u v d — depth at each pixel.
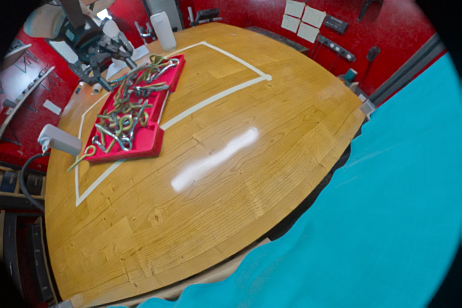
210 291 0.119
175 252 0.159
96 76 0.124
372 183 0.083
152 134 0.217
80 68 0.099
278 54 0.343
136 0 0.831
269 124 0.230
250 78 0.282
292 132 0.223
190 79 0.291
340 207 0.110
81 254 0.137
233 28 0.485
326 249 0.078
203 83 0.280
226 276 0.204
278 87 0.269
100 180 0.202
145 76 0.289
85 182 0.201
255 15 0.894
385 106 0.177
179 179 0.200
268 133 0.223
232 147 0.216
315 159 0.203
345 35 0.432
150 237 0.166
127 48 0.144
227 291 0.109
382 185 0.068
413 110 0.061
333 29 0.469
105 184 0.199
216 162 0.208
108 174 0.207
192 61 0.332
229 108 0.246
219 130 0.228
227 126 0.231
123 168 0.210
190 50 0.373
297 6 0.520
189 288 0.128
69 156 0.234
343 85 0.292
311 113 0.240
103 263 0.138
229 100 0.254
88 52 0.093
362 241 0.052
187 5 1.362
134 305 0.157
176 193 0.192
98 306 0.136
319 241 0.095
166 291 0.190
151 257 0.153
